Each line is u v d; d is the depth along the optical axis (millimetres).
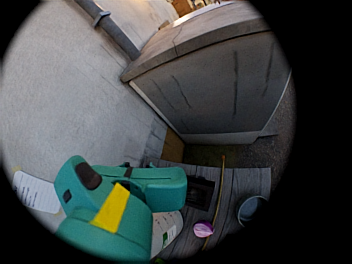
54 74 287
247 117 454
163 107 681
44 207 165
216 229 165
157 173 152
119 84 546
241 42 194
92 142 391
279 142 474
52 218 166
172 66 390
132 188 115
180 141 1147
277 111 600
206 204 230
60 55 300
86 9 320
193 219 241
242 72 275
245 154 716
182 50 302
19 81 180
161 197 102
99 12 347
